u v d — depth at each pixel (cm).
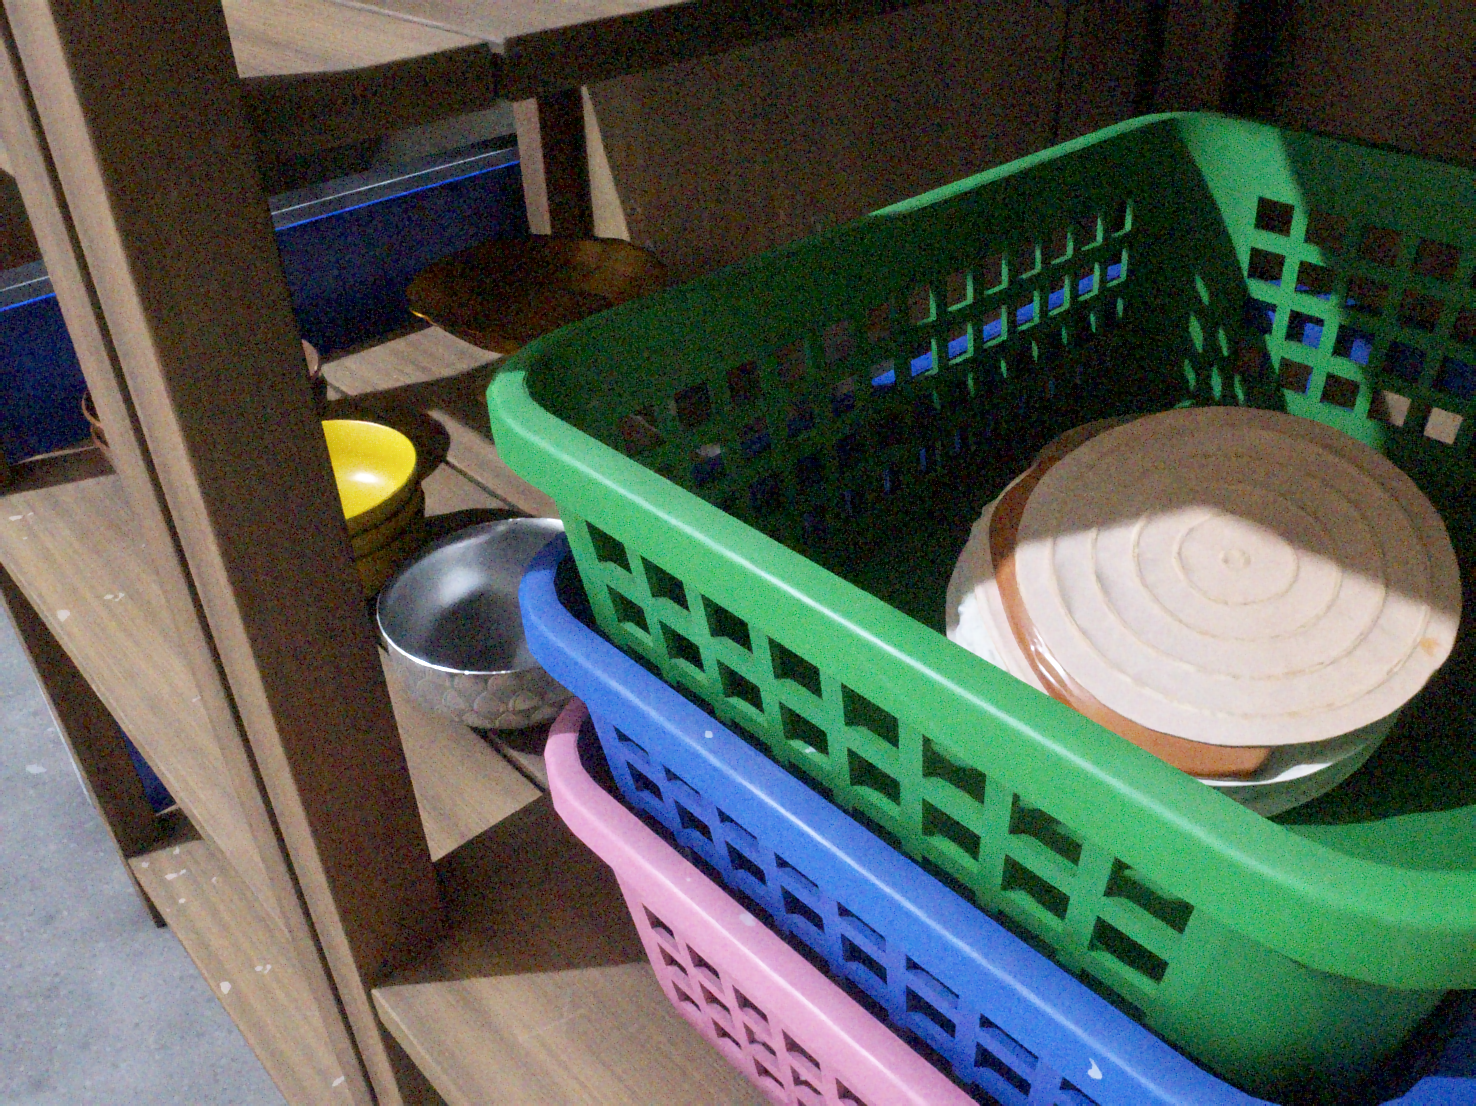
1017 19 67.6
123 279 27.6
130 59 25.2
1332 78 56.6
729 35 41.7
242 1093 93.1
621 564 34.2
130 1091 93.4
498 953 43.1
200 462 30.1
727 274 34.0
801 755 26.6
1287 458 34.3
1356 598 31.3
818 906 28.4
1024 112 69.8
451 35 36.5
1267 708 29.9
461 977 42.3
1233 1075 21.1
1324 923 16.1
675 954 36.7
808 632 22.0
